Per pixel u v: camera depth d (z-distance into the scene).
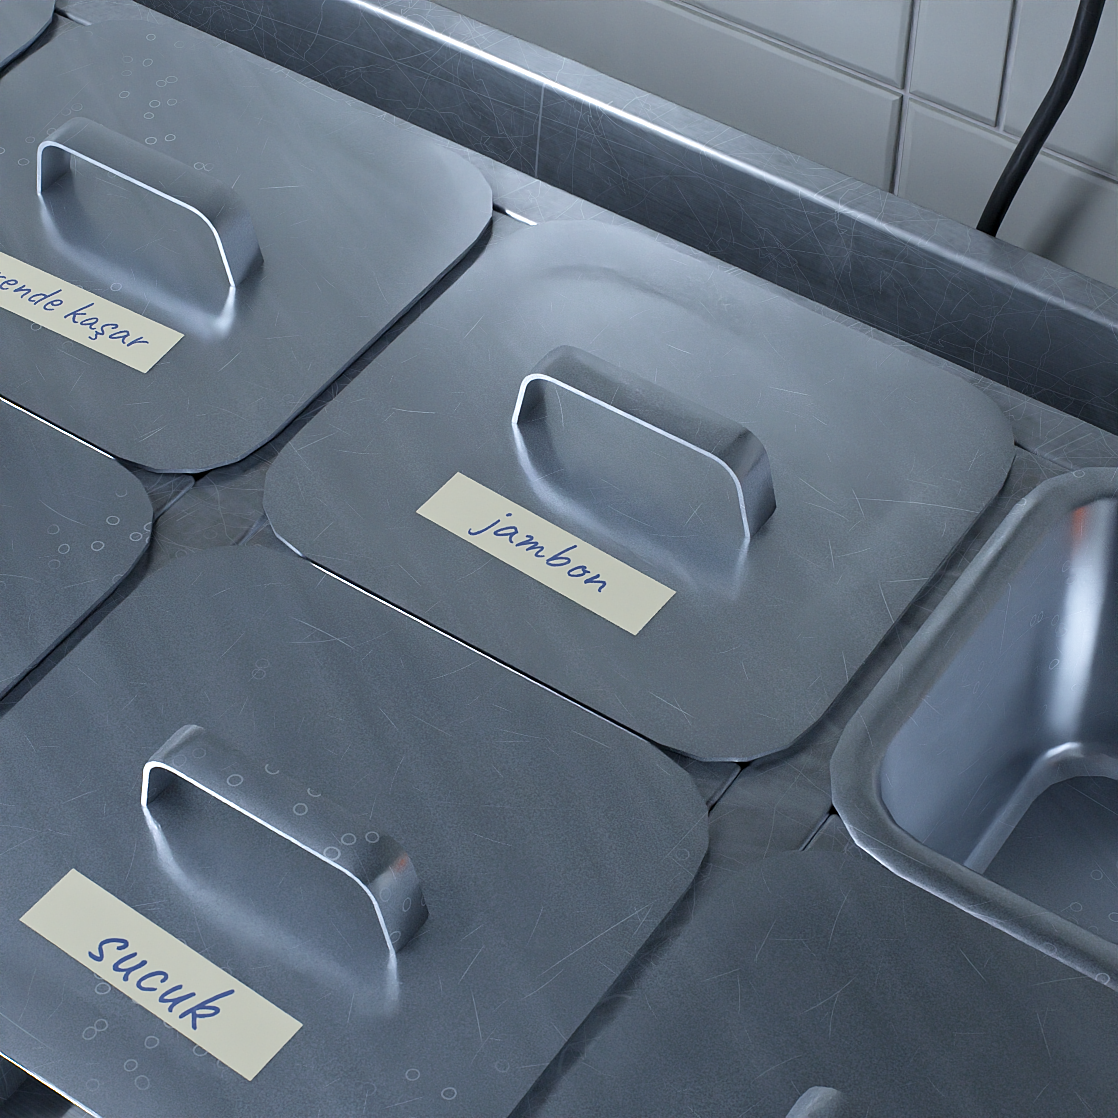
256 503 0.738
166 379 0.765
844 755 0.675
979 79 0.793
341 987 0.627
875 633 0.700
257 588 0.711
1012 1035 0.617
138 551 0.720
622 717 0.681
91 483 0.737
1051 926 0.639
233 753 0.642
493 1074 0.611
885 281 0.804
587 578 0.713
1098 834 0.779
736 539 0.723
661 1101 0.606
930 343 0.809
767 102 0.851
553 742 0.676
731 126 0.820
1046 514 0.730
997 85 0.790
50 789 0.667
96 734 0.678
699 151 0.815
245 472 0.746
